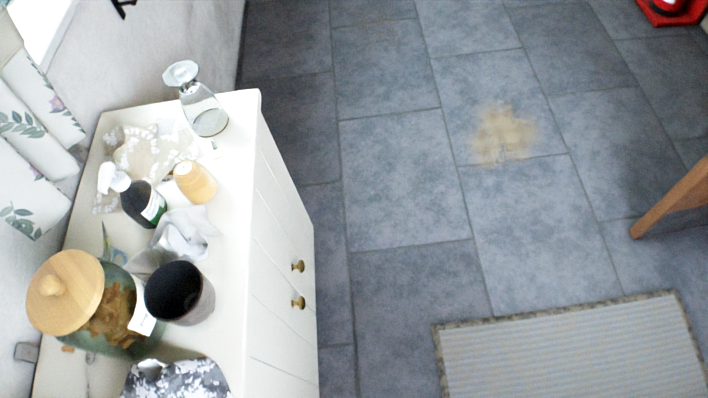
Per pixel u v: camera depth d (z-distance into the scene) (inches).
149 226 27.79
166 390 20.03
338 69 76.38
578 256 54.80
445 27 79.92
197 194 28.05
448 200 60.73
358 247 58.16
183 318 21.57
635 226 53.80
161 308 23.12
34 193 22.95
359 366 50.22
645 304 50.41
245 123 32.50
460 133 66.73
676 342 47.60
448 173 63.09
